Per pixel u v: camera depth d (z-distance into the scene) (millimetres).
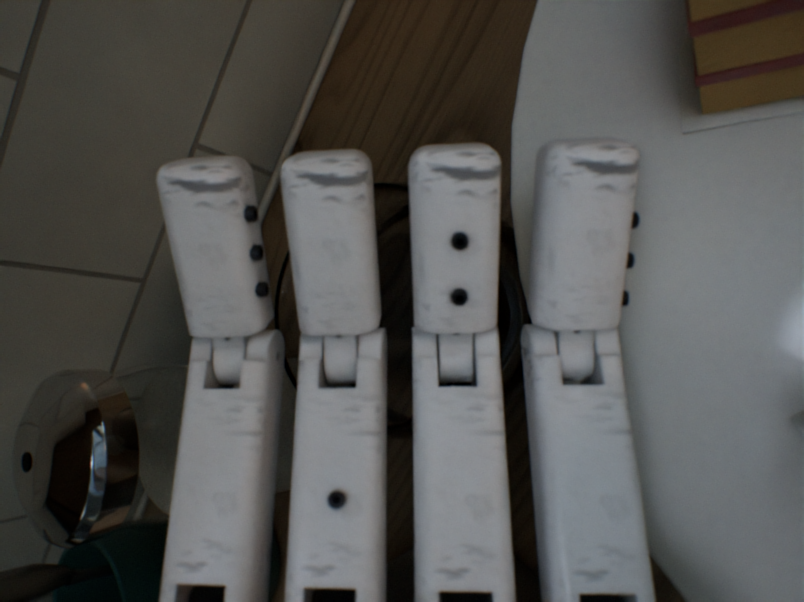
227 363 90
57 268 230
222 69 241
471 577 74
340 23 270
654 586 173
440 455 80
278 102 272
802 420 89
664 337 103
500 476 79
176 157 245
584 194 74
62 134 206
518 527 201
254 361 88
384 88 256
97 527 146
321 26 268
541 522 80
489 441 80
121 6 199
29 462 148
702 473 97
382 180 252
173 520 81
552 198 75
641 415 104
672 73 106
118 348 273
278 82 266
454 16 236
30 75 189
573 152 72
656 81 107
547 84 121
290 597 76
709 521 96
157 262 265
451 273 80
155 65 219
